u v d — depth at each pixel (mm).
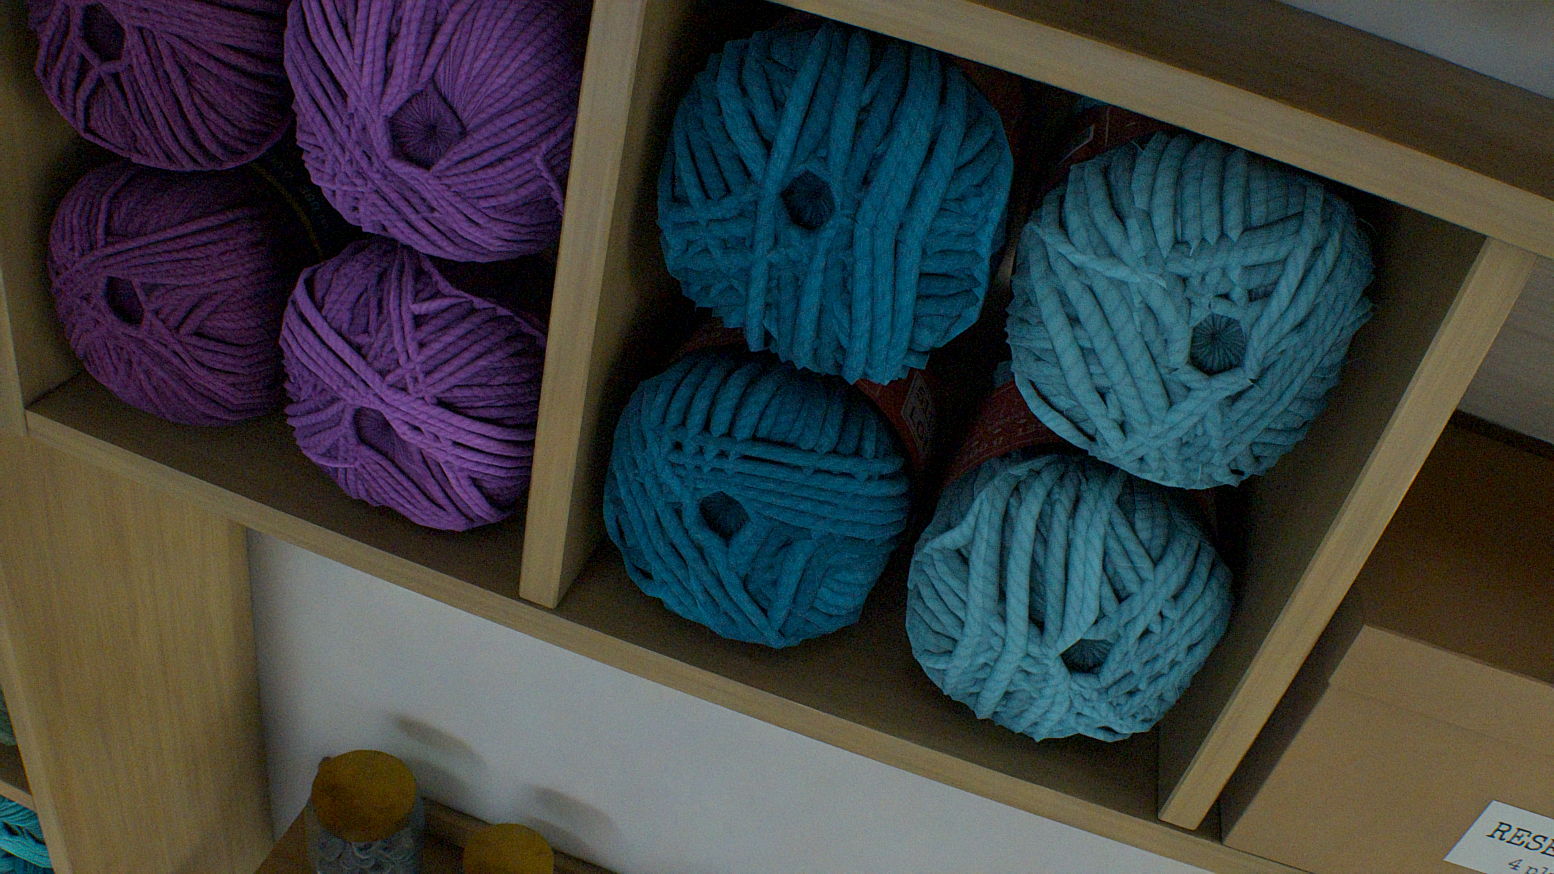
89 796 766
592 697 871
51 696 695
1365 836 459
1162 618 453
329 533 522
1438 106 395
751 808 888
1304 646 425
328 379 481
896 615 560
